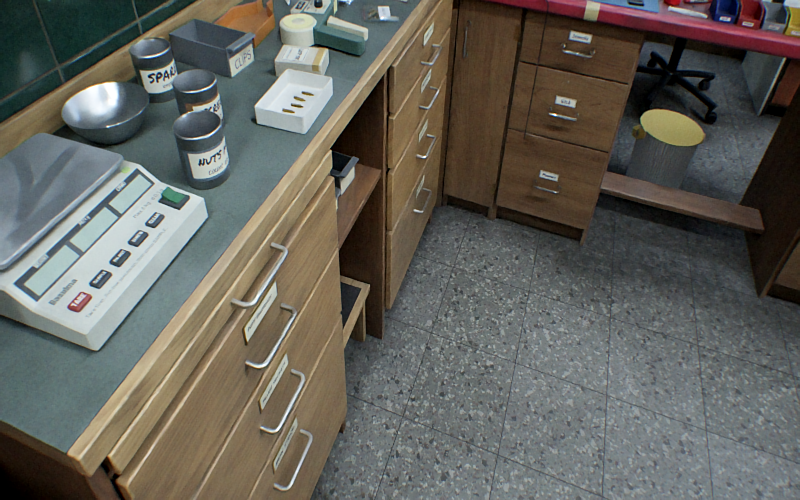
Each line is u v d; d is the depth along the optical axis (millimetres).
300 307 958
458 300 1864
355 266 1589
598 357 1717
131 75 1028
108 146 873
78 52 924
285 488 1008
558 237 2110
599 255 2047
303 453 1057
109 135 842
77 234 647
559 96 1770
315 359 1093
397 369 1659
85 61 941
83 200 683
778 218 1896
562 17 1635
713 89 3023
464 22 1752
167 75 955
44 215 638
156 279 676
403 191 1519
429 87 1563
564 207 1993
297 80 1022
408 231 1690
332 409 1285
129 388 567
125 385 570
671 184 2237
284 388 964
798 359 1737
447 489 1406
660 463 1476
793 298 1907
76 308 584
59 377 573
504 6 1679
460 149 2020
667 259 2044
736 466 1477
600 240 2107
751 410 1601
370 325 1716
